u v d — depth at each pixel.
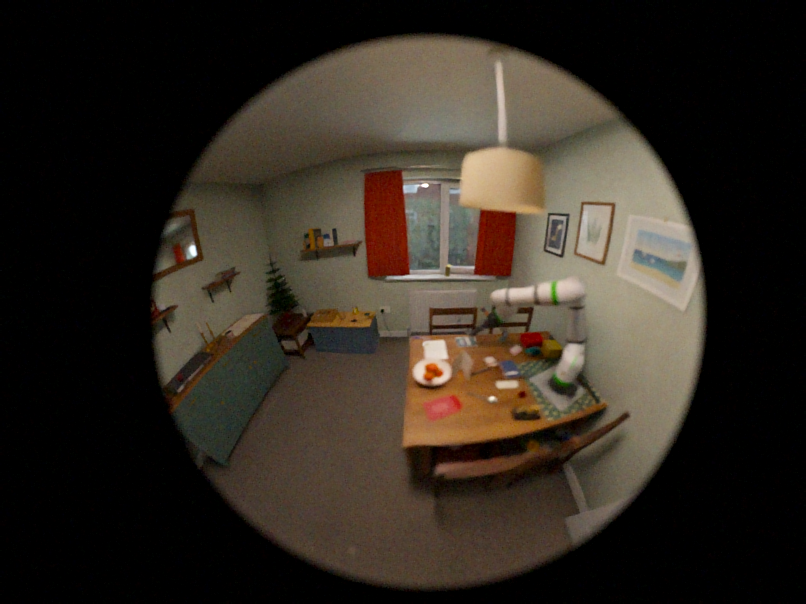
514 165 0.439
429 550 0.578
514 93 0.526
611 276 0.778
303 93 0.423
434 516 0.796
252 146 0.696
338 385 1.844
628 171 0.472
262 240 1.834
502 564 0.437
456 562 0.495
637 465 0.393
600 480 0.588
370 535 0.644
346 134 1.034
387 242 1.988
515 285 2.130
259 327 1.512
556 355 1.144
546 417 0.759
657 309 0.479
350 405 1.629
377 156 1.584
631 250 0.603
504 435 0.711
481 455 0.838
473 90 0.569
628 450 0.491
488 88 0.531
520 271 1.982
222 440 0.772
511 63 0.312
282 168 1.344
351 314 2.373
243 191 1.303
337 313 2.368
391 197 1.775
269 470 0.873
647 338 0.535
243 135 0.520
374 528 0.693
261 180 1.436
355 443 1.280
